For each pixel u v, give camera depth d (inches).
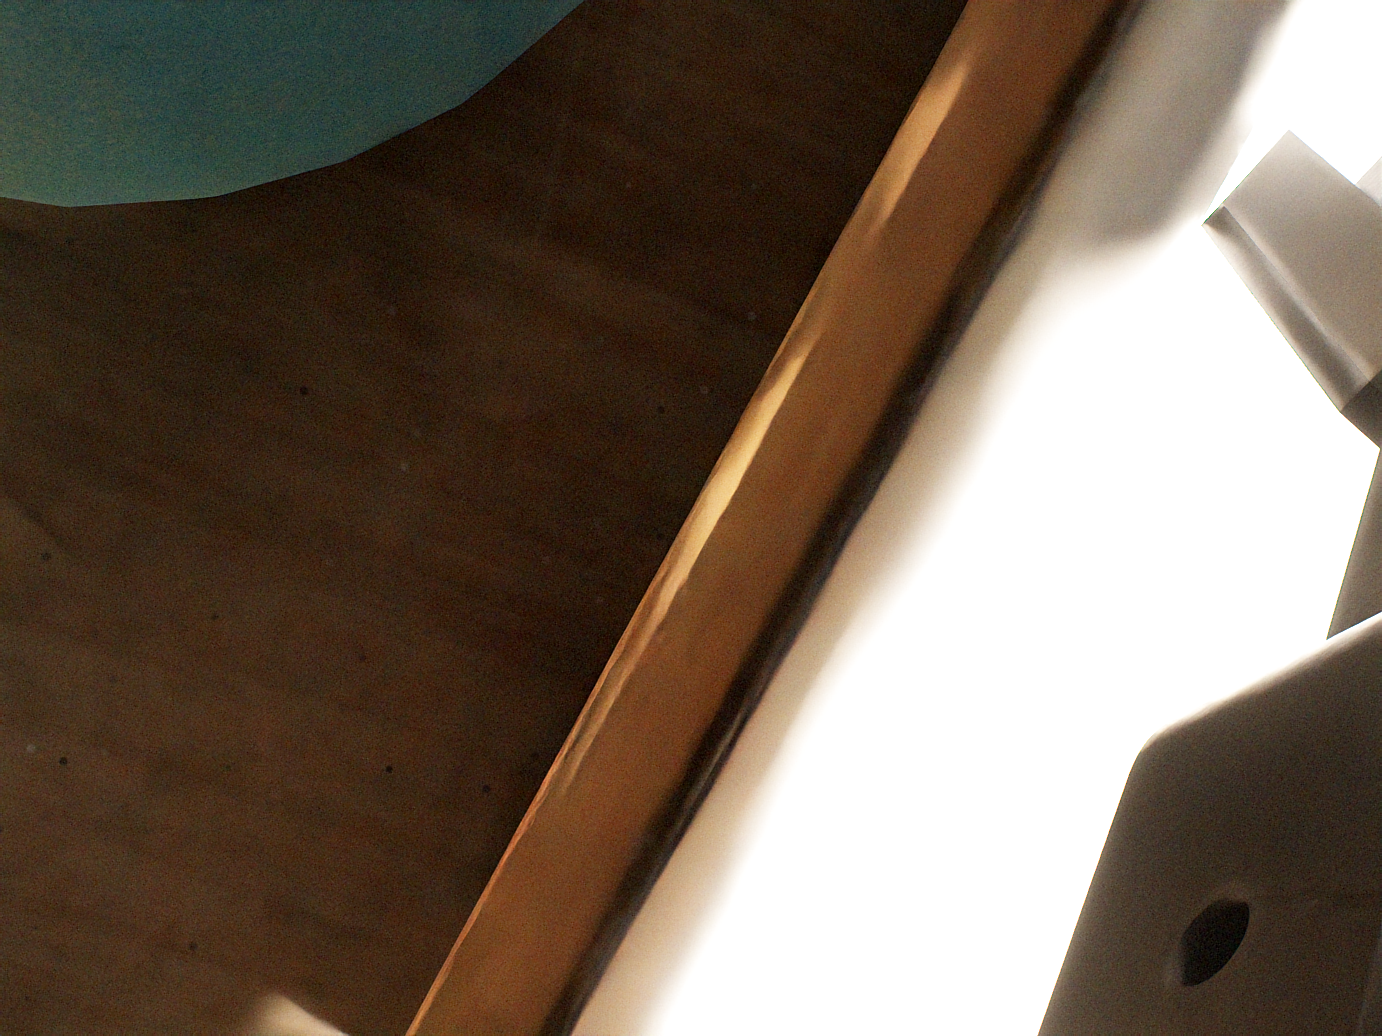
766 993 3.99
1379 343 3.00
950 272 4.29
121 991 5.67
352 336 5.46
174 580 5.49
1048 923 5.13
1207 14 3.77
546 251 5.53
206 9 3.31
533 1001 4.41
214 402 5.42
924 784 5.06
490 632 5.70
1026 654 5.07
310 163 3.98
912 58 5.63
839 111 5.62
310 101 3.63
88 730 5.52
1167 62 3.79
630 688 4.32
